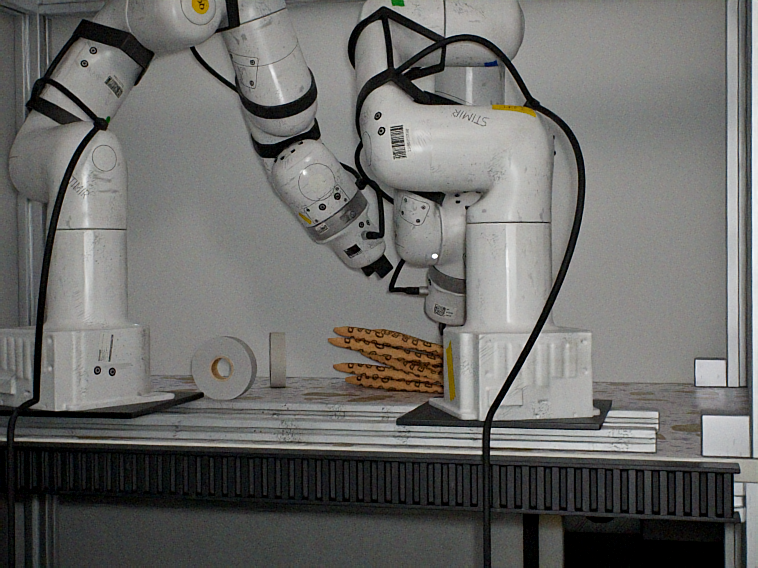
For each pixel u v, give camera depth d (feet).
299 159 4.529
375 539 6.449
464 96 4.395
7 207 5.781
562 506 3.342
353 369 5.173
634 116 5.286
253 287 5.721
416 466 3.439
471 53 4.112
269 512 6.554
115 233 4.008
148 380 4.070
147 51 4.378
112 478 3.653
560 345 3.506
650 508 3.276
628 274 5.305
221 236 5.754
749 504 3.341
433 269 4.644
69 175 3.521
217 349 4.792
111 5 4.424
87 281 3.953
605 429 3.438
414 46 4.060
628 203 5.299
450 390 3.644
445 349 3.702
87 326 3.943
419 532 6.405
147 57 4.380
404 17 3.989
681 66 5.235
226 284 5.753
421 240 4.457
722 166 5.202
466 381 3.532
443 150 3.589
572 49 5.344
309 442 3.650
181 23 4.171
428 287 4.731
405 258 4.539
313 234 4.672
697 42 5.217
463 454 3.478
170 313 5.824
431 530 6.393
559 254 5.375
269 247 5.698
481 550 6.346
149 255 5.844
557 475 3.334
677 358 5.263
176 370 5.822
